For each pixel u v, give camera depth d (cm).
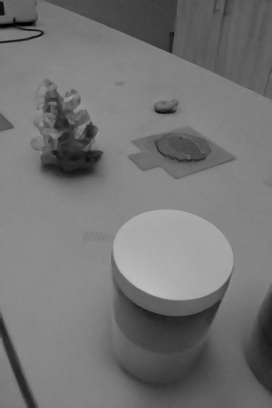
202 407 21.8
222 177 43.6
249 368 24.1
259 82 196.0
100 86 66.2
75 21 115.8
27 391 88.9
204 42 222.9
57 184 40.2
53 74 70.4
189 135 50.3
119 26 296.4
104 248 32.6
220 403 22.0
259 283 30.4
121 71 74.3
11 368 23.0
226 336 26.0
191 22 226.9
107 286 29.2
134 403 21.8
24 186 39.5
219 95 66.6
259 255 33.1
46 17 119.6
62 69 73.3
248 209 38.7
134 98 62.4
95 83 67.4
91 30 105.4
